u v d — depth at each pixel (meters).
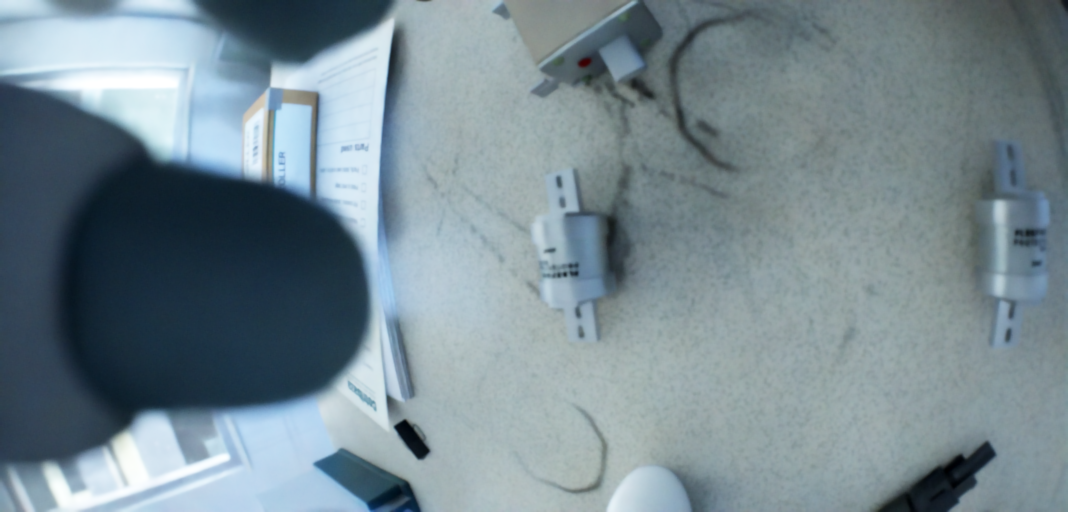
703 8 0.112
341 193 0.242
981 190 0.068
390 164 0.220
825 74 0.095
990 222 0.057
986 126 0.062
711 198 0.125
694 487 0.141
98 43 0.541
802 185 0.107
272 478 1.108
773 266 0.116
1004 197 0.053
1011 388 0.061
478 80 0.173
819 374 0.110
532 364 0.179
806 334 0.112
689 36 0.117
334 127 0.240
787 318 0.115
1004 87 0.053
